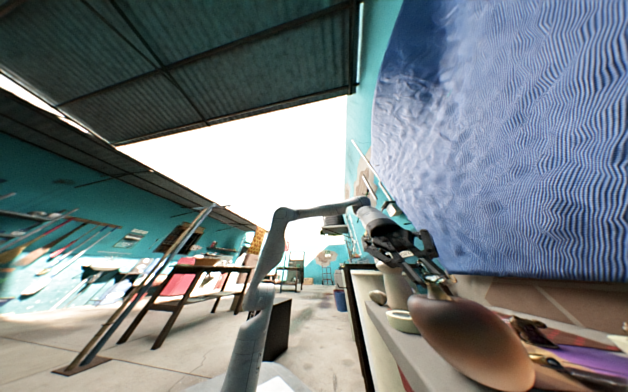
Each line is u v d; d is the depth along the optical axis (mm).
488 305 363
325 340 1142
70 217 2093
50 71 1130
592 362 132
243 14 859
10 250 1657
